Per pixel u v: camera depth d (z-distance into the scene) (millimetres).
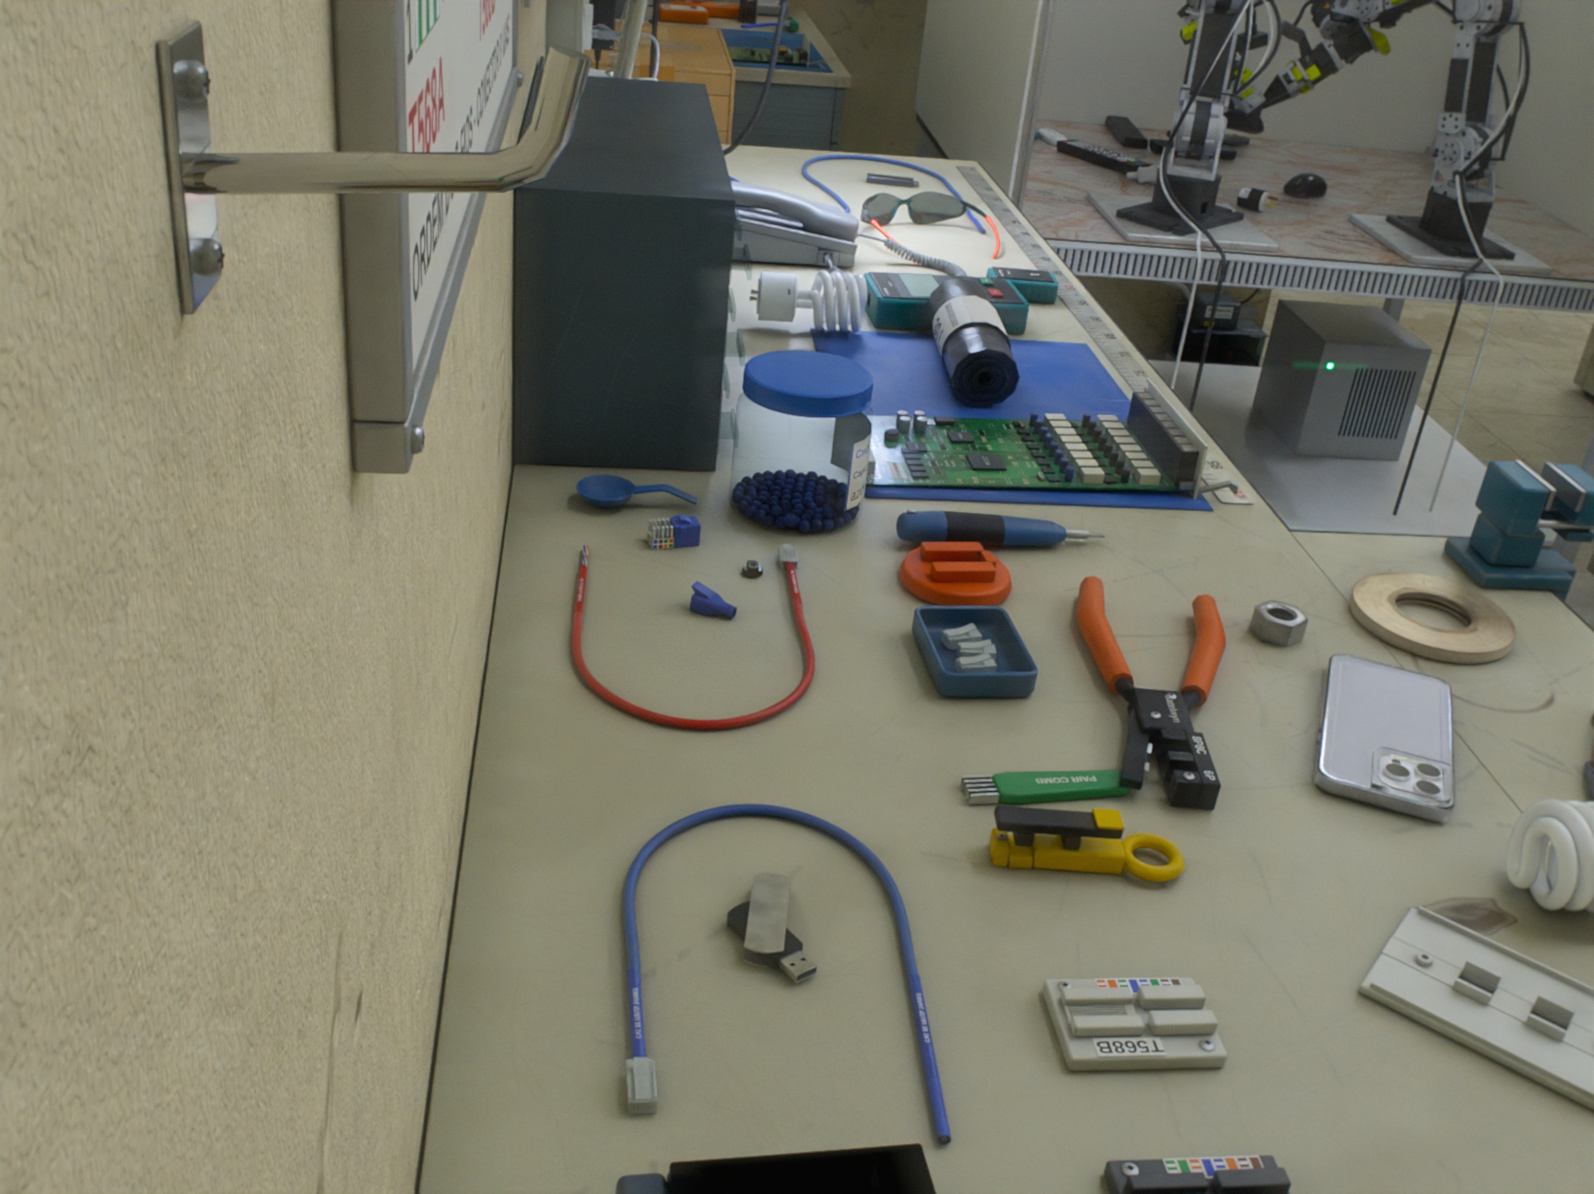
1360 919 737
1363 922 735
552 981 653
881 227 1754
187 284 210
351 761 382
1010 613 976
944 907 719
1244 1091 631
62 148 162
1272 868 767
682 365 1080
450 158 212
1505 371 4298
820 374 1032
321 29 308
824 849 749
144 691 200
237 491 250
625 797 772
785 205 1573
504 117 680
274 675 284
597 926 686
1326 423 2953
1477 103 2446
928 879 736
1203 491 1152
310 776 325
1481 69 2428
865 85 3555
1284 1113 622
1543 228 2740
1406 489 2884
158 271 200
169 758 213
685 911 700
